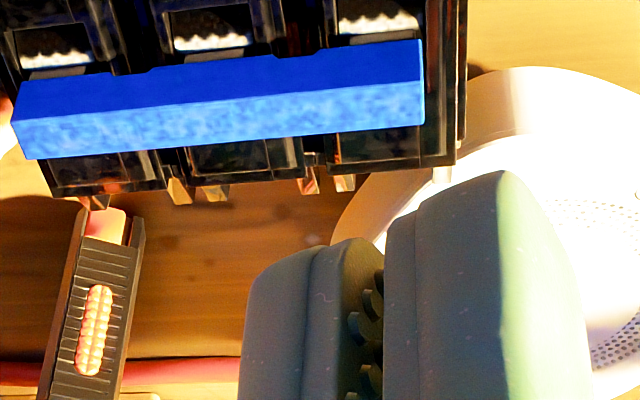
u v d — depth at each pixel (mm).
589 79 208
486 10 212
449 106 156
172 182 186
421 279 77
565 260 84
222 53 149
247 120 144
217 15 147
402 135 160
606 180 203
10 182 266
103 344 235
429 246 78
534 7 210
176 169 172
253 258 283
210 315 306
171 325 312
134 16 152
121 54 153
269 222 270
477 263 74
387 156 164
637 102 210
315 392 78
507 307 71
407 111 140
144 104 144
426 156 163
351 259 87
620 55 218
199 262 286
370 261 90
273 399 80
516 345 70
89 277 245
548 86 204
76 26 152
